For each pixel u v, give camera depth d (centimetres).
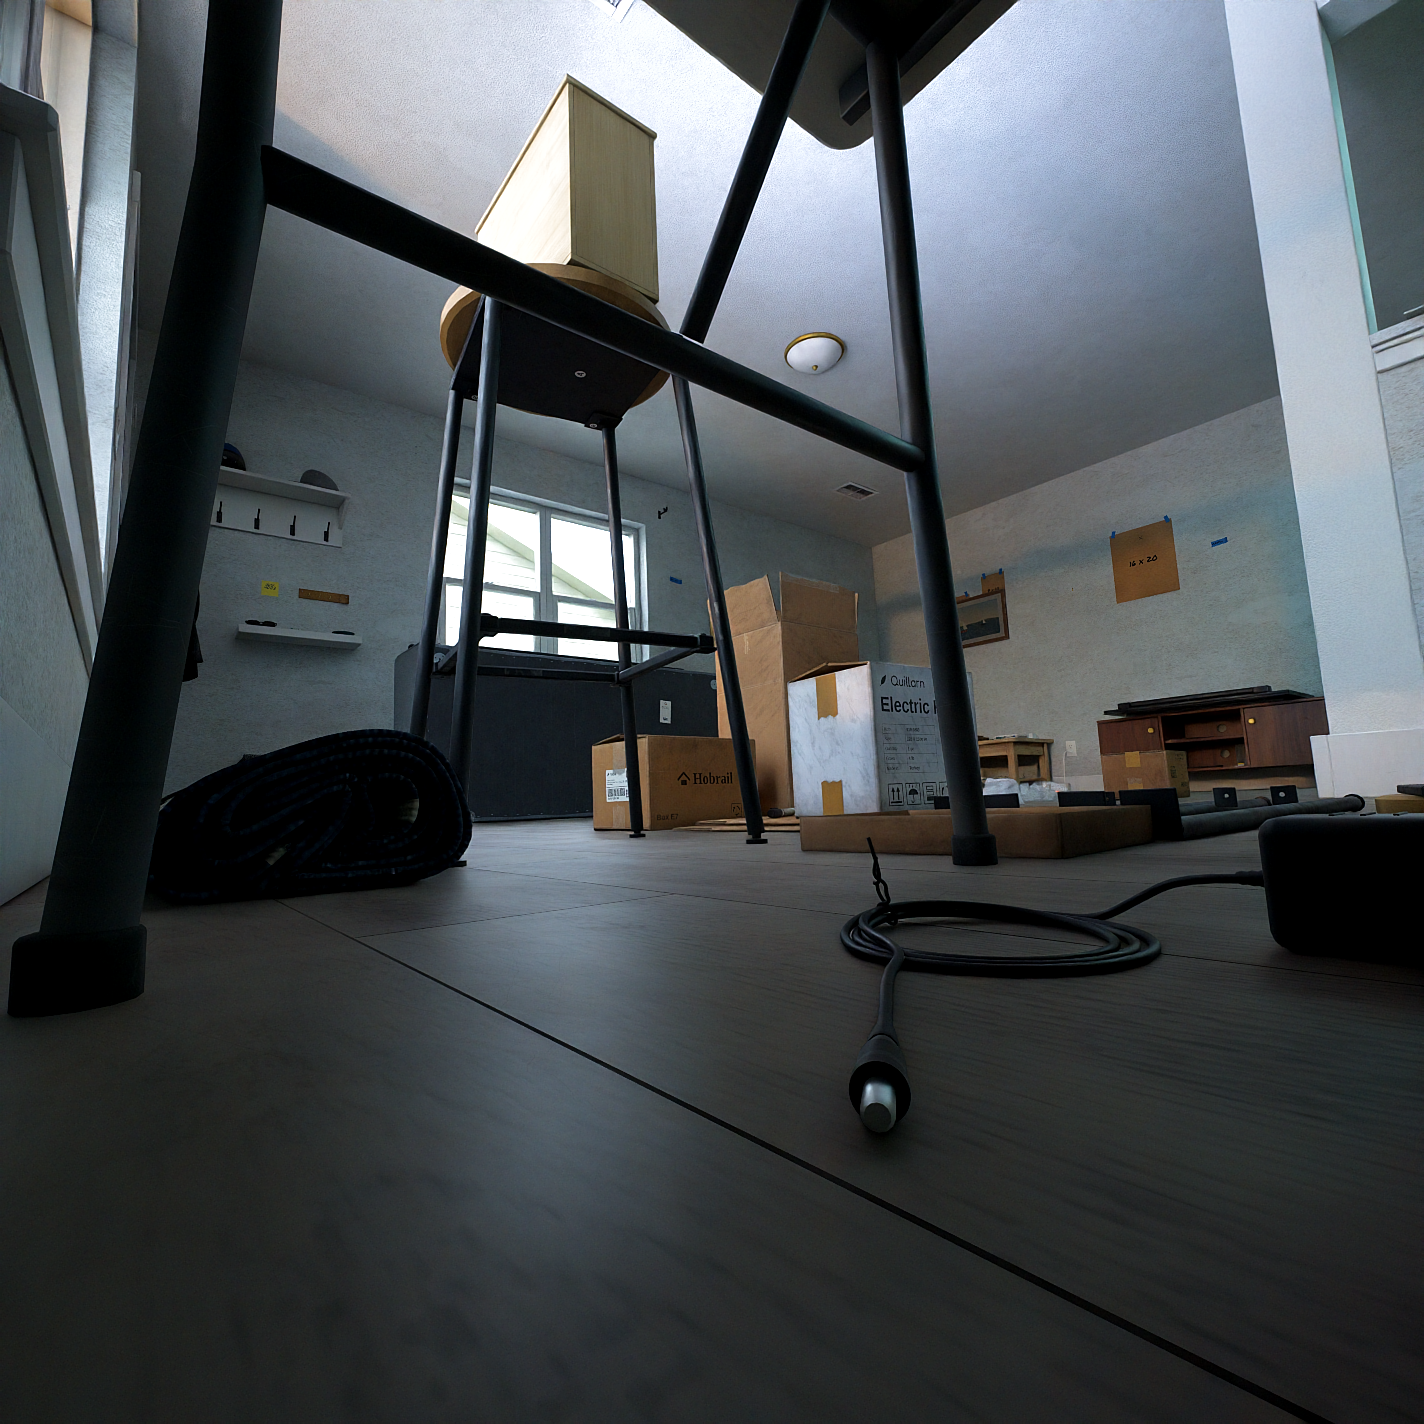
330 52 226.6
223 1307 8.0
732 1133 11.8
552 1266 8.5
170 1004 21.6
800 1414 6.3
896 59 58.9
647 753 150.0
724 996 20.1
